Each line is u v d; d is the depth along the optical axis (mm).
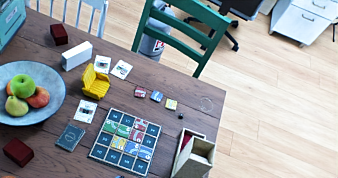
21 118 1079
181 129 1251
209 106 1357
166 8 1841
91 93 1201
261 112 2408
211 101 1376
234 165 2078
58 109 1063
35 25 1349
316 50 3051
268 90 2565
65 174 1032
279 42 2968
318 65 2927
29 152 992
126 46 2415
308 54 2981
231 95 2424
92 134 1136
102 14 1422
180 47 1598
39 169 1020
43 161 1037
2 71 1108
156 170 1125
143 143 1164
